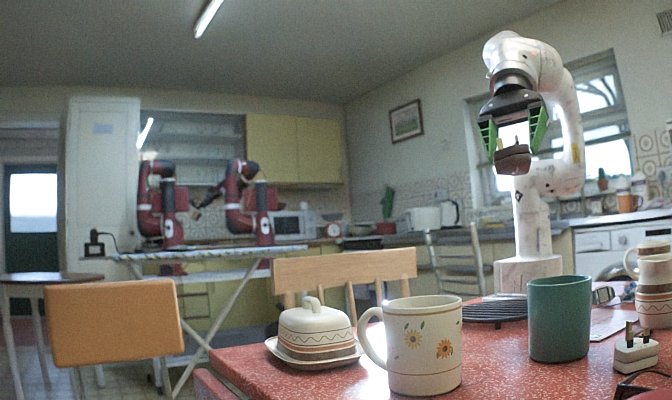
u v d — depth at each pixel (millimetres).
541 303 438
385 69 3923
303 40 3205
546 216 849
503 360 470
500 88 593
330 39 3221
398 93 4102
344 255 1103
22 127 3262
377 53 3542
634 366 330
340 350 530
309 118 4279
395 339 408
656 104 2012
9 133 4432
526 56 611
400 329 404
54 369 2593
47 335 3697
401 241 3149
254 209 3059
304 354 521
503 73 605
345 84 4282
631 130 2179
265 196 3055
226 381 2653
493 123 586
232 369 531
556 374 387
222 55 3330
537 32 2736
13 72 2849
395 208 4158
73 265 2804
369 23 2982
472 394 379
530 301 457
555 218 2678
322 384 458
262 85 4129
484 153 3407
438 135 3663
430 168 3756
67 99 3359
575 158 808
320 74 3962
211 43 3085
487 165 3279
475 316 675
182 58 3281
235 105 4230
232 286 3427
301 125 4224
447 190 3576
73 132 2901
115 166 3068
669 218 1662
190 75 3664
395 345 408
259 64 3602
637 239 1697
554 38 2618
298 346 529
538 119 524
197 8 2538
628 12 2092
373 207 4455
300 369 519
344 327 544
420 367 392
